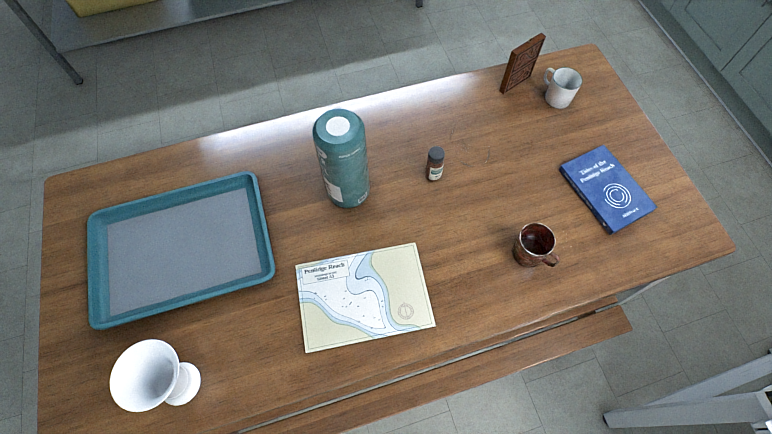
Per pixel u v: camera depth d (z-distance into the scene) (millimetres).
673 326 1770
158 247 1106
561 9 2571
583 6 2585
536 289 1070
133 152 2118
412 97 1324
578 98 1328
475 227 1140
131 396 830
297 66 2360
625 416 1461
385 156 1232
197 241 1113
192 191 1160
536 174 1210
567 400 1649
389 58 2388
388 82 2314
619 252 1112
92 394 959
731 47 2073
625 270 1092
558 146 1251
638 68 2375
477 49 2423
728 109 2247
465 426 1609
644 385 1672
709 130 2198
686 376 1687
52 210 1154
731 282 1852
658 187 1196
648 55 2418
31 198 2006
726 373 1478
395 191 1184
